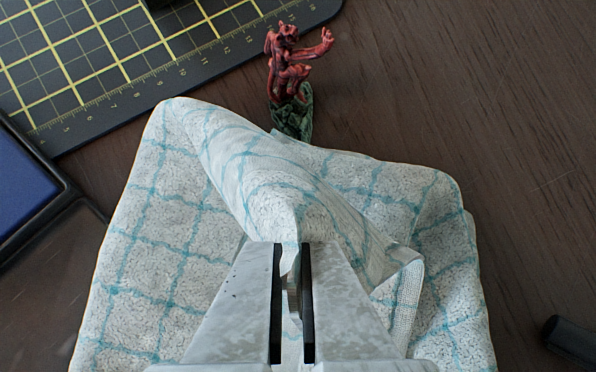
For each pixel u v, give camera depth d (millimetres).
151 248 199
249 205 124
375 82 240
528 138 235
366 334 80
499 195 228
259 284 92
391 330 196
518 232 224
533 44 246
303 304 91
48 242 215
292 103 226
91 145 232
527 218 226
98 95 233
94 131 229
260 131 166
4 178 209
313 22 243
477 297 198
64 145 228
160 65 237
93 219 218
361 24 247
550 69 243
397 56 243
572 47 246
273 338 84
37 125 230
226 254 204
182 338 193
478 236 224
